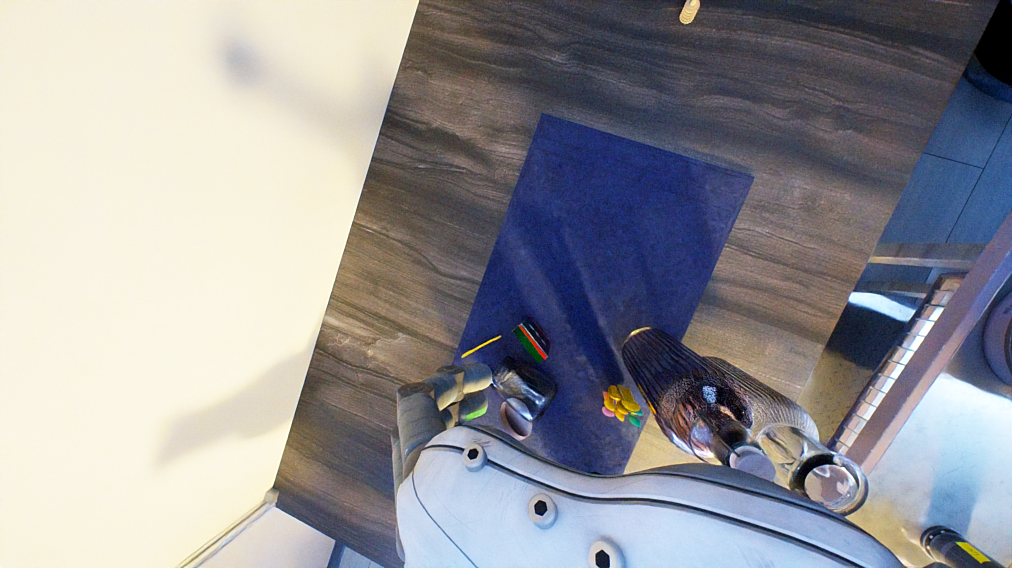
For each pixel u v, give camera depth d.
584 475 0.080
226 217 0.418
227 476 0.582
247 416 0.574
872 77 0.481
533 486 0.077
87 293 0.321
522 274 0.586
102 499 0.402
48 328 0.305
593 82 0.550
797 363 0.521
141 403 0.404
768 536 0.054
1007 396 0.436
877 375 0.761
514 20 0.566
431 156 0.607
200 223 0.392
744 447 0.241
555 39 0.556
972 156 1.113
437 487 0.085
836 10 0.484
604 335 0.568
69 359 0.326
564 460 0.594
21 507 0.333
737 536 0.055
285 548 1.134
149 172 0.331
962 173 1.121
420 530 0.087
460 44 0.585
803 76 0.496
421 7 0.593
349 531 0.689
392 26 0.558
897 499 0.466
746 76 0.510
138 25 0.288
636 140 0.543
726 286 0.533
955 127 1.116
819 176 0.501
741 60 0.509
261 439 0.629
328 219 0.583
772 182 0.512
